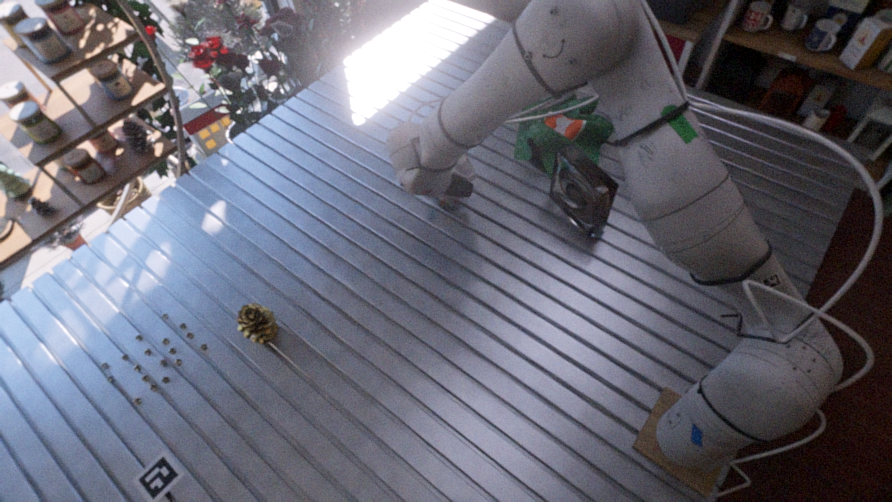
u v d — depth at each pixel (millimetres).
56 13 1163
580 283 932
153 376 879
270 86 2034
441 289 944
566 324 885
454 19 1494
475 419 798
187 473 779
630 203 1036
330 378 855
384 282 962
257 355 889
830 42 1836
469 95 529
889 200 1947
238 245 1040
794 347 483
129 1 1392
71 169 1301
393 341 888
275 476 767
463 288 943
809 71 2155
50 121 1195
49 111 1282
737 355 506
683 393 801
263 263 1008
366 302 952
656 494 719
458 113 555
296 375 862
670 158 448
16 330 953
